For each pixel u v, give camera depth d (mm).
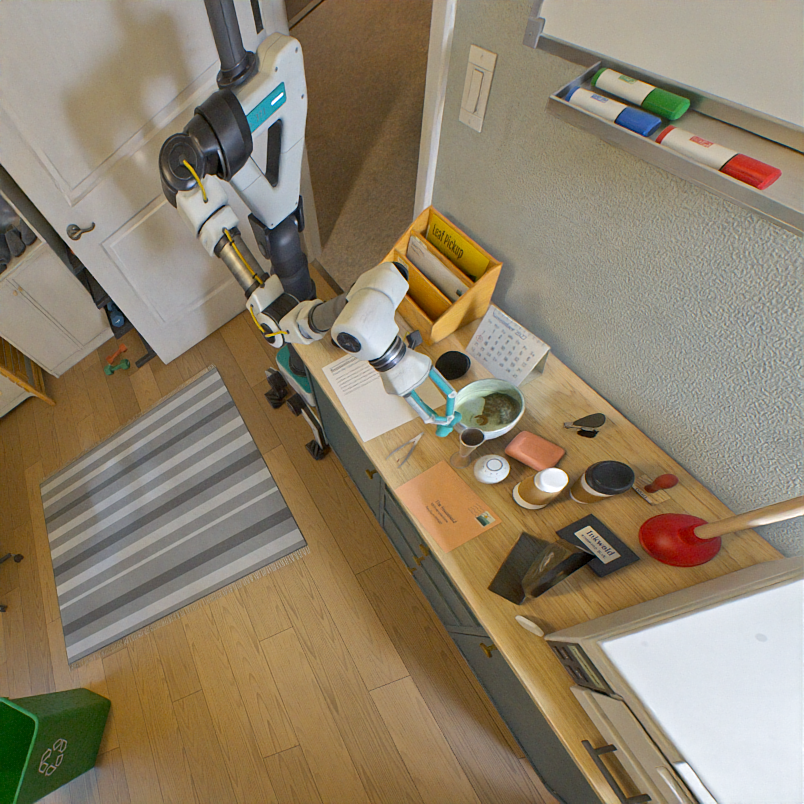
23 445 2821
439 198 926
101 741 1846
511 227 779
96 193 1540
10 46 1155
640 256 590
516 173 709
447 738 1315
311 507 1765
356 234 2137
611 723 585
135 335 2670
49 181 1455
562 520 731
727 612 477
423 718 1359
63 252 2330
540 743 902
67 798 1829
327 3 2923
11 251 2150
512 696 922
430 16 2418
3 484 2778
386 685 1435
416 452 881
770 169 385
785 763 425
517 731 1084
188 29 1256
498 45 624
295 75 741
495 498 788
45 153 1387
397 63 2413
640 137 452
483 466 754
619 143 473
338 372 1026
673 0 421
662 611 539
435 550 804
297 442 1896
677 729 465
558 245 705
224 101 723
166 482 2154
